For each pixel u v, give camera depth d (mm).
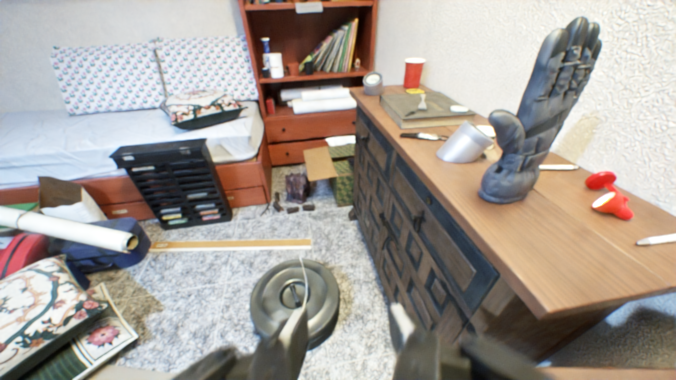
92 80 1678
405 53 1322
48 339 805
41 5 1587
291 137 1985
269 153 2048
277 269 1141
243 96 1855
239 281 1243
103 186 1457
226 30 1827
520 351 608
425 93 924
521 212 438
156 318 1106
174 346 1010
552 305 303
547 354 661
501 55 740
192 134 1425
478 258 442
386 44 1548
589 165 553
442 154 593
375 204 1049
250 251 1396
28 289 875
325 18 1872
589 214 429
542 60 318
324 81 2149
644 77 450
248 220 1603
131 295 1200
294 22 1855
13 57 1719
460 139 559
